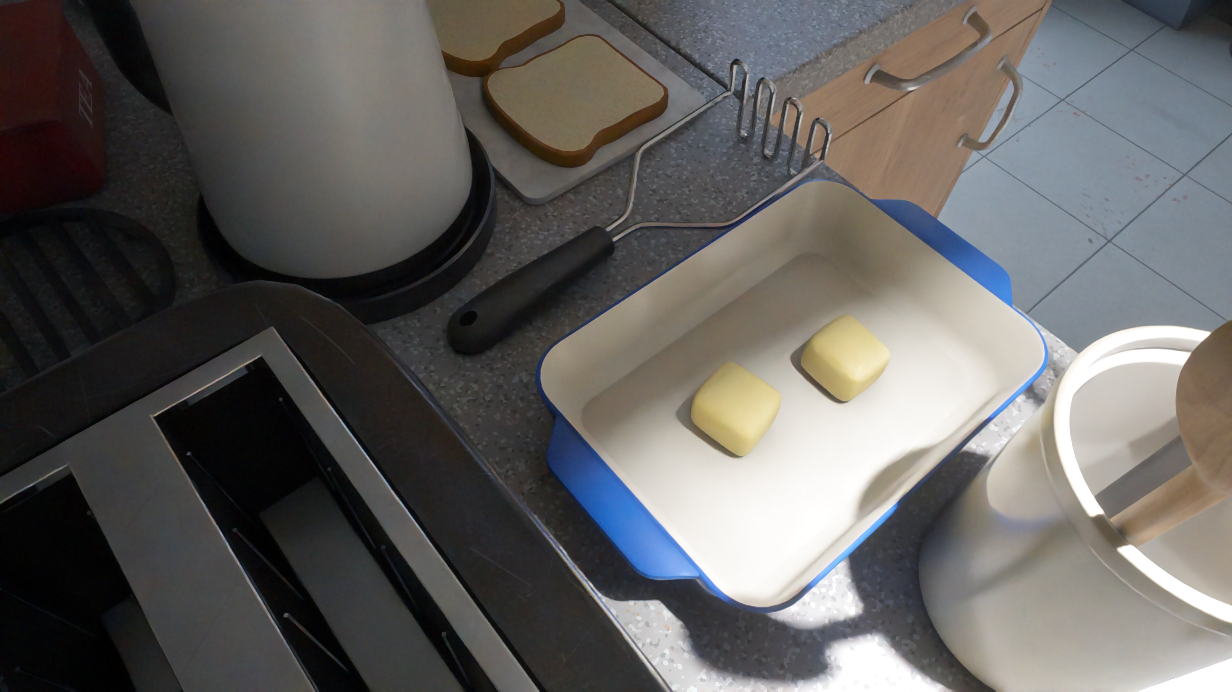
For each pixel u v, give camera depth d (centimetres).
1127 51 213.4
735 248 47.4
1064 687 33.5
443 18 60.8
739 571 39.5
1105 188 184.7
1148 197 183.5
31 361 43.7
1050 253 173.2
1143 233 177.3
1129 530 25.5
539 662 19.2
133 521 20.7
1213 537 34.3
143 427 22.2
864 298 49.1
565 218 52.6
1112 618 28.1
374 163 40.7
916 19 69.2
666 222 49.4
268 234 42.8
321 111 37.4
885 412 44.7
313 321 24.5
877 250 48.7
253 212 41.8
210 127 38.2
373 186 41.5
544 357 41.0
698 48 62.8
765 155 56.1
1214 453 18.8
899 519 41.7
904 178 107.3
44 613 23.0
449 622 19.6
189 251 50.2
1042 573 29.9
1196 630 26.2
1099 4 225.0
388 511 21.1
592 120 55.0
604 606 20.6
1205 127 197.5
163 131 56.0
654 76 59.7
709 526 40.7
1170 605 25.4
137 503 21.0
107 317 47.3
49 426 22.2
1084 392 32.6
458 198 47.4
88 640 25.5
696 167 55.5
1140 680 31.0
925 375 46.1
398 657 25.9
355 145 39.4
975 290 44.8
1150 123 197.7
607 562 40.0
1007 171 186.8
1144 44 215.4
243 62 34.9
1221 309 166.1
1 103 47.4
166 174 53.7
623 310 43.5
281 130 37.6
